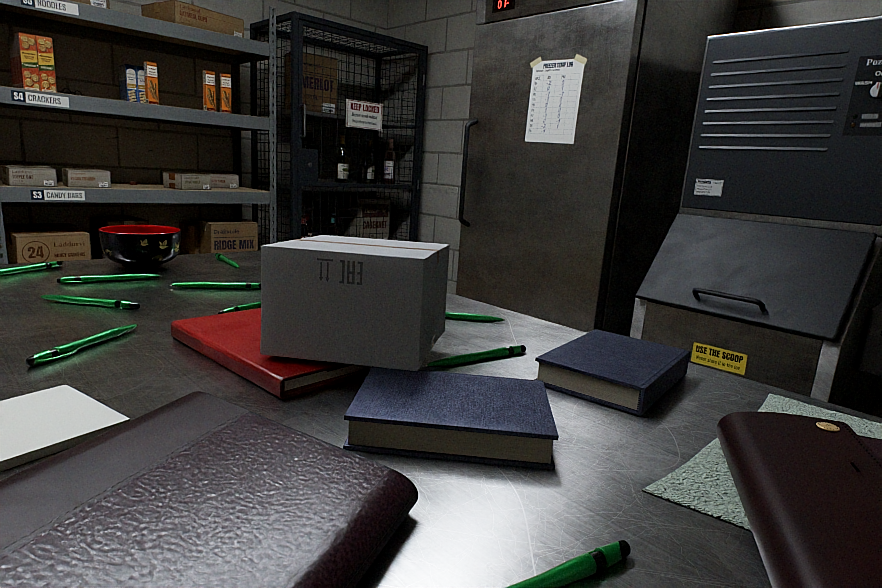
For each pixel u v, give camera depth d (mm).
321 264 500
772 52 1634
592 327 1999
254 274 1002
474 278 2392
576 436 460
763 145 1676
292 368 511
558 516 350
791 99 1613
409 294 493
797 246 1581
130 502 272
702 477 406
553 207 2063
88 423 413
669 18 1900
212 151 3232
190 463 309
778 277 1563
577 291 2028
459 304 881
